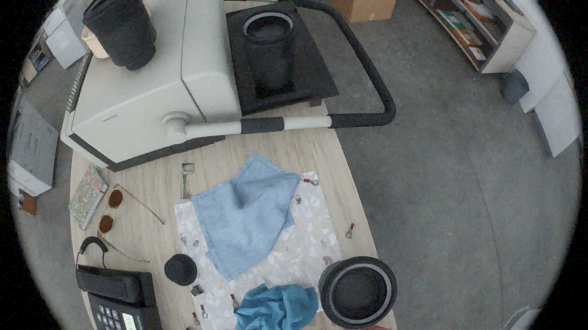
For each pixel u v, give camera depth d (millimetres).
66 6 1176
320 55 1785
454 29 1811
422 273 1202
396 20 2012
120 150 360
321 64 1749
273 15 348
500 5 1017
